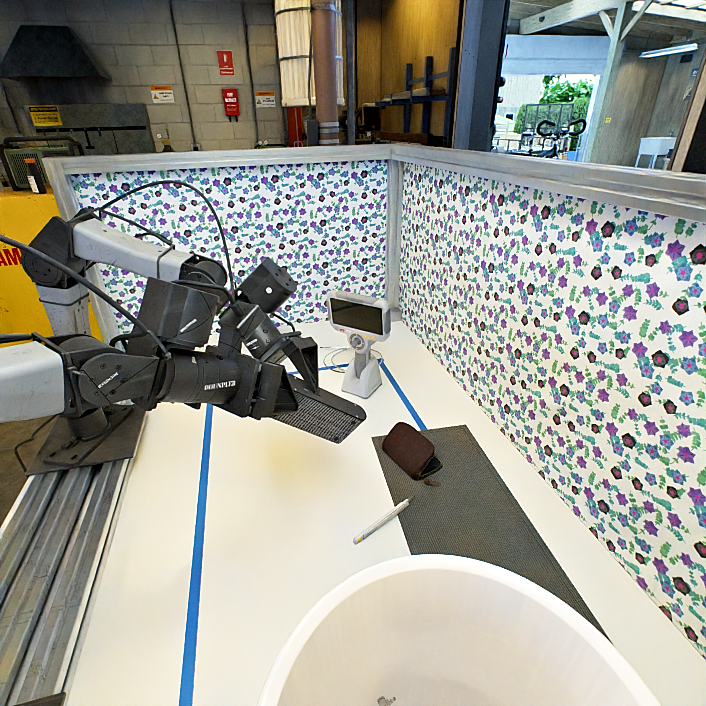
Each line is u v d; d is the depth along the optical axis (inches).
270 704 11.41
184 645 22.32
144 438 37.27
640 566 24.30
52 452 32.63
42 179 77.47
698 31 353.49
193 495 31.38
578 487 28.41
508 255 32.39
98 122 200.26
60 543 26.19
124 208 46.13
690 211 17.38
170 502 30.85
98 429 34.05
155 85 199.29
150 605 24.24
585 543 27.07
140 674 21.19
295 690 12.66
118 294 50.14
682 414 20.56
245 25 195.68
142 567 26.35
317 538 27.88
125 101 199.38
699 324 19.18
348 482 32.14
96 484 30.44
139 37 189.84
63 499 29.28
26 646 21.48
